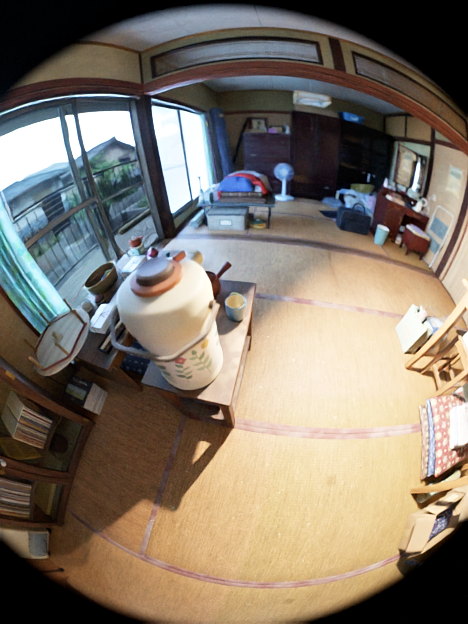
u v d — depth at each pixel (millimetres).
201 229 2248
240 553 383
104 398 915
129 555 321
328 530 398
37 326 772
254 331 1173
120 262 1216
